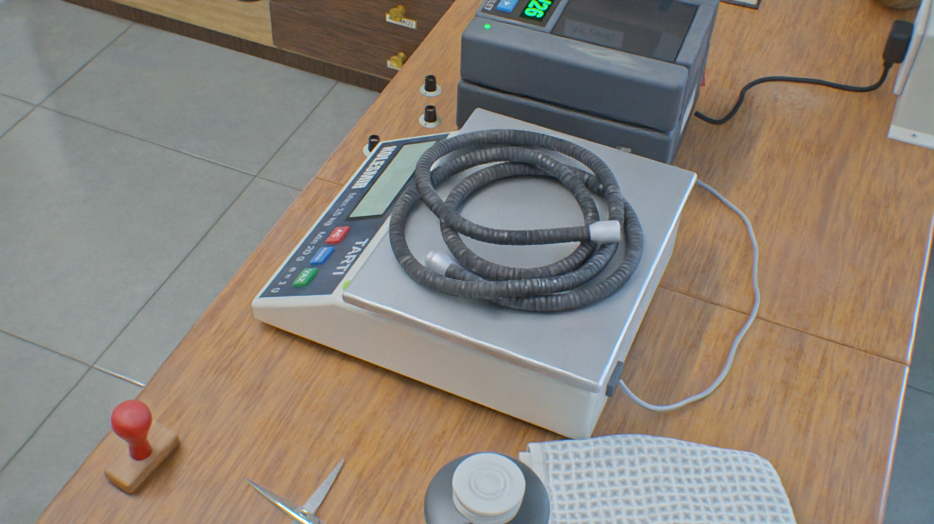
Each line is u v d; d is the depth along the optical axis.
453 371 0.948
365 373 1.003
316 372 1.002
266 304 1.003
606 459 0.911
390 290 0.931
